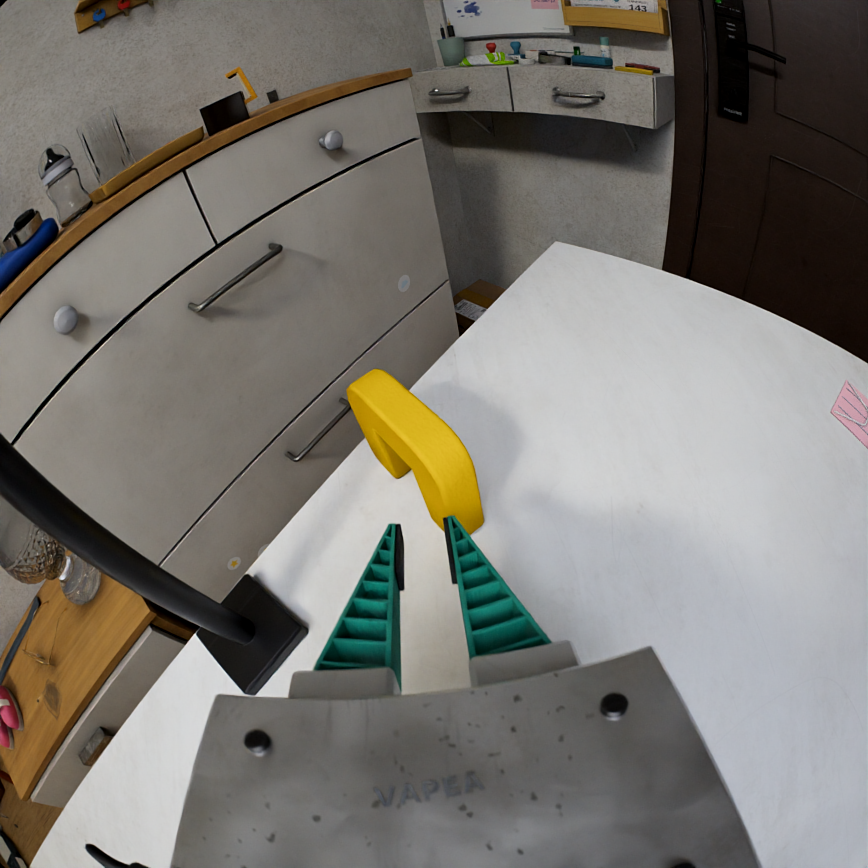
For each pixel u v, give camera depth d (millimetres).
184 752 190
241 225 510
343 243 672
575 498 269
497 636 118
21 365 321
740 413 282
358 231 685
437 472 201
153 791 167
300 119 487
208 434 611
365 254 722
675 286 389
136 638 553
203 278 501
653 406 302
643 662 81
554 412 314
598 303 386
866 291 616
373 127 593
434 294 930
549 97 680
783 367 301
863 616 160
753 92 508
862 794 71
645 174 879
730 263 894
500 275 1489
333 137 518
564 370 338
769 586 201
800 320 836
